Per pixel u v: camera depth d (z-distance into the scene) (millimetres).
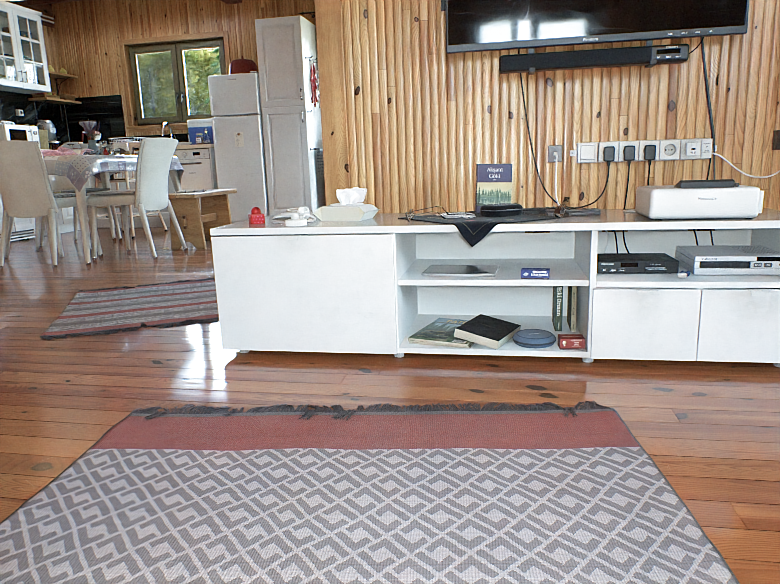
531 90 2130
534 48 2021
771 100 1994
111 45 7006
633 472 1188
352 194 2052
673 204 1676
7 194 4036
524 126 2161
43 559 979
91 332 2389
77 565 963
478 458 1266
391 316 1877
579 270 1934
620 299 1736
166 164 4413
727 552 945
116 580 925
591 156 2106
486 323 1996
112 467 1284
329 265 1880
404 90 2216
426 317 2273
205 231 5330
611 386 1647
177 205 4764
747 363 1783
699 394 1569
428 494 1137
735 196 1642
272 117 6235
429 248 2265
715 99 2026
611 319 1753
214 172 6525
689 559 924
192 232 4789
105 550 1000
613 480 1162
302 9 6513
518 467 1225
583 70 2087
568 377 1726
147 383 1800
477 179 2075
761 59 1977
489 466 1233
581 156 2113
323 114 2280
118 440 1413
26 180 3960
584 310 1877
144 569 949
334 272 1882
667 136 2079
